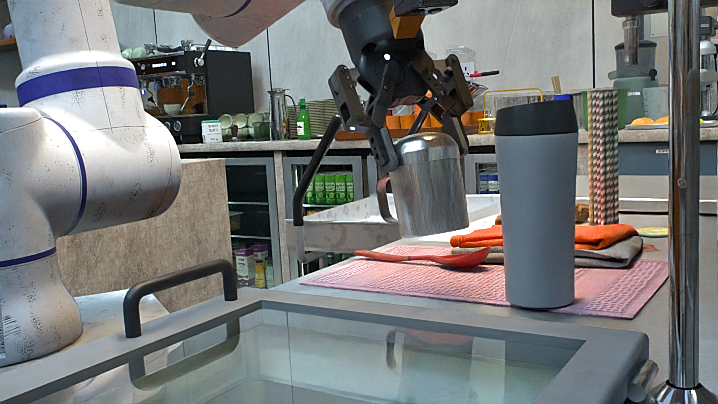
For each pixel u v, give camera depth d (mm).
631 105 2832
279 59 4061
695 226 282
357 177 3143
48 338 805
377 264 852
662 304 632
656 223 1034
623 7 965
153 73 3816
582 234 809
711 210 1064
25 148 800
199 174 2061
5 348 770
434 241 991
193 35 4396
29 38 916
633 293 664
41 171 818
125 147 927
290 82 4041
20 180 794
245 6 728
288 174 3351
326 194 3379
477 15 3389
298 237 2010
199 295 2070
